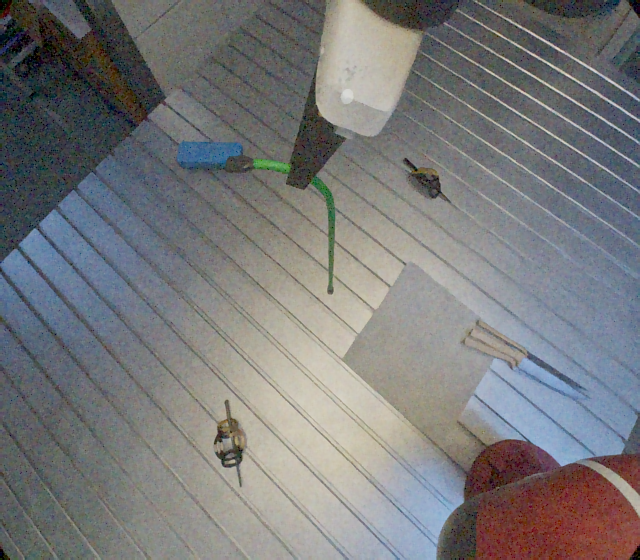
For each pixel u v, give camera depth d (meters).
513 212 0.742
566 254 0.713
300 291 0.710
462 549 0.288
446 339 0.673
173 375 0.676
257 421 0.644
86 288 0.727
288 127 0.821
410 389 0.650
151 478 0.623
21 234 1.573
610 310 0.678
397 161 0.786
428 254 0.723
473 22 0.901
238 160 0.259
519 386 0.645
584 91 0.823
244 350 0.681
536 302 0.687
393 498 0.612
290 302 0.704
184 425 0.646
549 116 0.806
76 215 0.776
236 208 0.767
